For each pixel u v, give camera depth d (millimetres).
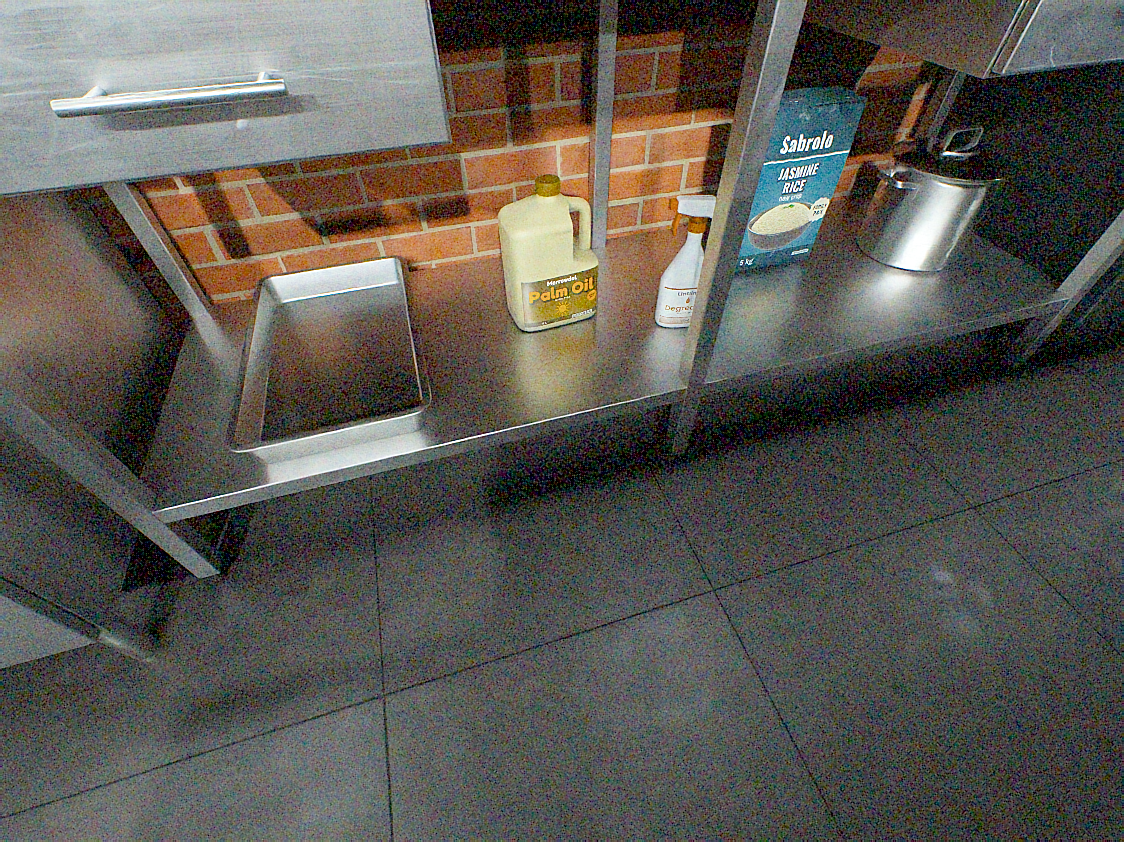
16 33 382
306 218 1114
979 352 1378
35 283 766
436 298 1165
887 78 1282
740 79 1178
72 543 722
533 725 794
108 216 1003
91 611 728
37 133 425
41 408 625
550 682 835
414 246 1229
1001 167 1057
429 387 873
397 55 459
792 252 1223
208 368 1011
